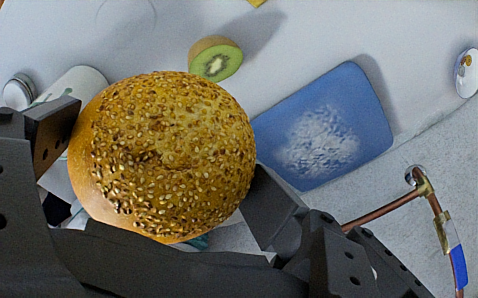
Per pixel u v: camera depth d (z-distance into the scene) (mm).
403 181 317
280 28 220
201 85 82
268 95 282
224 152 77
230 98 89
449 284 154
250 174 91
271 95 282
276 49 238
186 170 70
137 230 69
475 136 237
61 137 66
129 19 202
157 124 68
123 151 64
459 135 268
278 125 290
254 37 228
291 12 206
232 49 201
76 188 68
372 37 219
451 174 253
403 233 268
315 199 419
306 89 260
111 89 73
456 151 262
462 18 157
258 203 91
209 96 80
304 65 252
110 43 219
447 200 239
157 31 217
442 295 150
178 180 69
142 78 76
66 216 628
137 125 66
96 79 231
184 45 232
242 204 101
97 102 70
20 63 209
